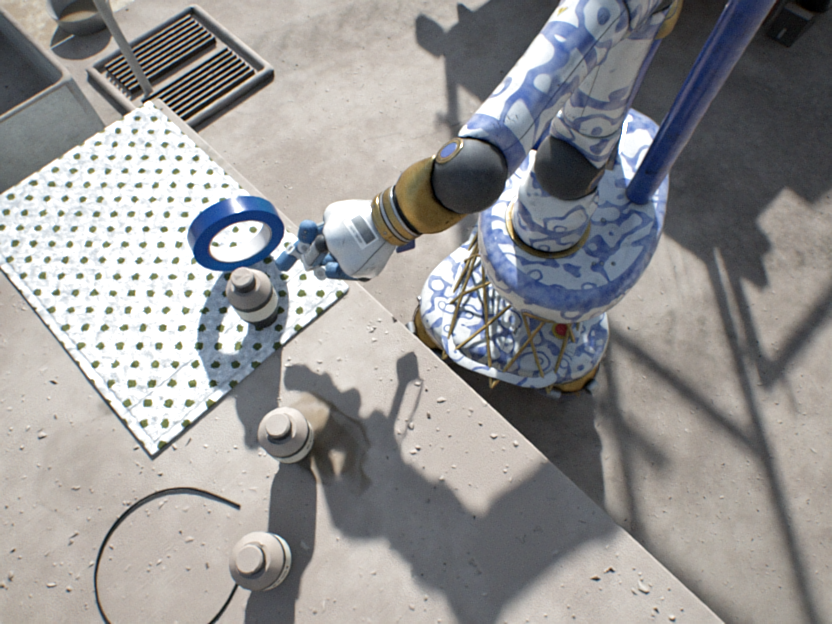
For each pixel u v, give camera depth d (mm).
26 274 789
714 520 1508
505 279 1066
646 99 2106
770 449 1584
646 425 1612
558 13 568
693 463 1569
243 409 714
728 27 770
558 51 552
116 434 702
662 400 1641
